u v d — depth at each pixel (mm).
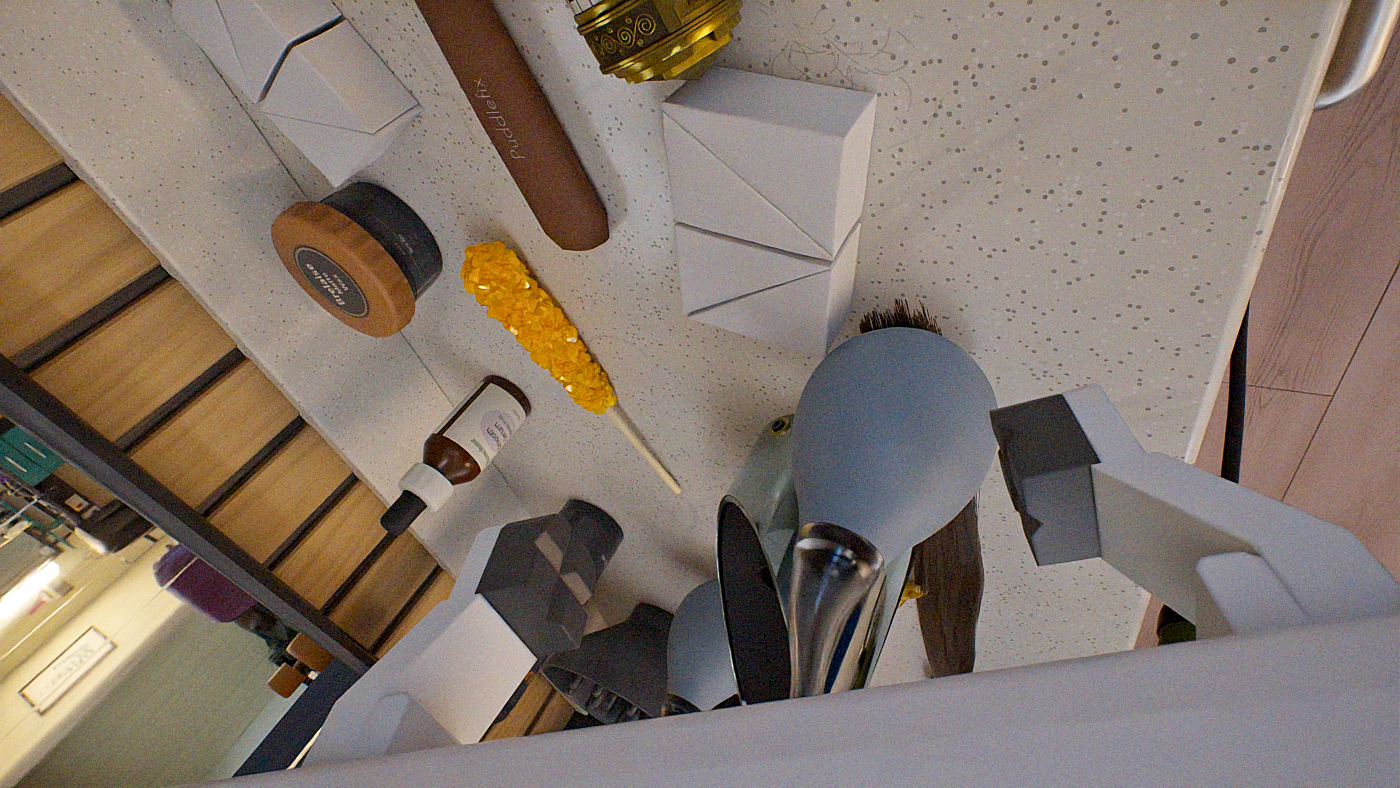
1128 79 154
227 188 322
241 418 354
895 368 197
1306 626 57
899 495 186
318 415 378
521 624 114
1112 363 206
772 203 191
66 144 273
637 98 218
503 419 384
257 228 336
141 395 315
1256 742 50
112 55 280
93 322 301
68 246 286
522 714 579
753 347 276
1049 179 177
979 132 177
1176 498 78
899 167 194
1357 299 912
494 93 224
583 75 221
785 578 238
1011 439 95
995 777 55
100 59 277
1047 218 184
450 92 254
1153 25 145
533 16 214
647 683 483
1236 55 142
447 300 362
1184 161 160
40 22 261
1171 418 210
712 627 398
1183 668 56
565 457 431
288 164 341
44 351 289
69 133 273
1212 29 141
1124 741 53
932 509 190
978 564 302
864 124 181
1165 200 168
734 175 190
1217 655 56
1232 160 155
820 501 191
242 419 354
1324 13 132
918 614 366
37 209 276
